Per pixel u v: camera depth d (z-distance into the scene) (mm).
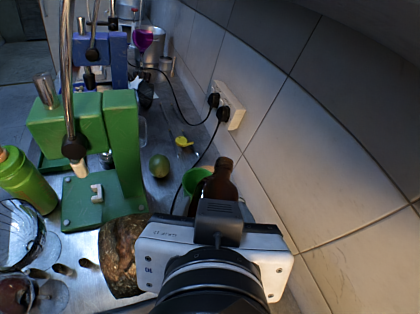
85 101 217
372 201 220
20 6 1983
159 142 584
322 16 235
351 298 248
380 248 209
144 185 471
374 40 181
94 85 484
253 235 129
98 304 273
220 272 79
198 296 62
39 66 2059
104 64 432
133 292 274
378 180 210
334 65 241
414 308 157
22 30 2276
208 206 125
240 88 471
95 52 379
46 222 331
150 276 108
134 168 334
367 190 226
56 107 194
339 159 263
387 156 196
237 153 533
